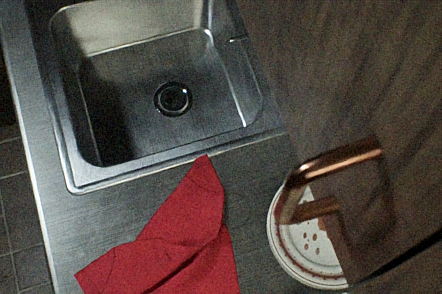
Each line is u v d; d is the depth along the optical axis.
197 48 1.342
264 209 1.025
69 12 1.188
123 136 1.256
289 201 0.278
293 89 0.357
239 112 1.282
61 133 1.068
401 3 0.198
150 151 1.244
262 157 1.062
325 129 0.318
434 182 0.212
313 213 0.330
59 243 0.996
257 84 1.116
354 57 0.251
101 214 1.016
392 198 0.254
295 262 0.953
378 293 0.309
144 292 0.965
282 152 1.066
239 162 1.057
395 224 0.259
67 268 0.980
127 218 1.014
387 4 0.208
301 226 0.987
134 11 1.249
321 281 0.941
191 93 1.296
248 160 1.059
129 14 1.252
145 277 0.961
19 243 1.898
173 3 1.266
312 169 0.251
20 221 1.926
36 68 1.122
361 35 0.237
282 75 0.372
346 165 0.251
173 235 1.000
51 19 1.163
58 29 1.197
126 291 0.955
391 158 0.243
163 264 0.969
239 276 0.981
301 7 0.299
